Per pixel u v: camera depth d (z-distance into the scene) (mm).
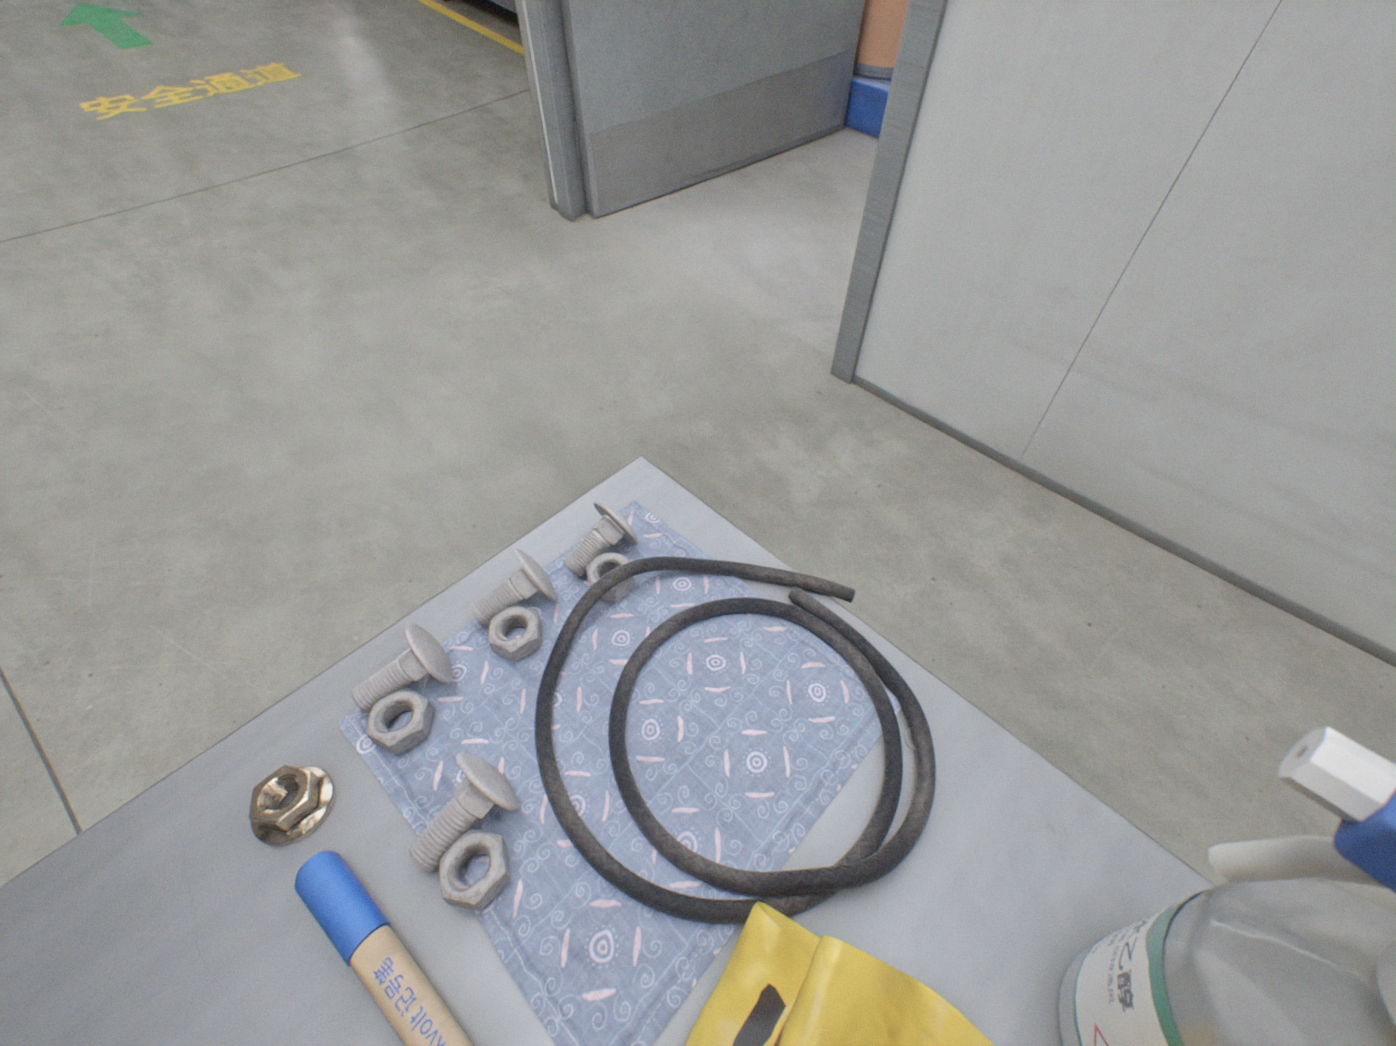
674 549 462
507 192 2415
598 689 399
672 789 364
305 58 3042
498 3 3233
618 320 1969
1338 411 1152
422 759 375
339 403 1740
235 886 343
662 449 1645
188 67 2932
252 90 2834
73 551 1459
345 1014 313
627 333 1931
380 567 1429
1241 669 1298
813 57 2431
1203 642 1330
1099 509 1506
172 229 2211
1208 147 1085
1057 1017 313
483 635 421
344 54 3085
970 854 349
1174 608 1374
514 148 2614
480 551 1453
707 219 2316
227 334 1902
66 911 340
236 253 2142
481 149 2603
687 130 2308
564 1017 309
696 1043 291
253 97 2797
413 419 1706
